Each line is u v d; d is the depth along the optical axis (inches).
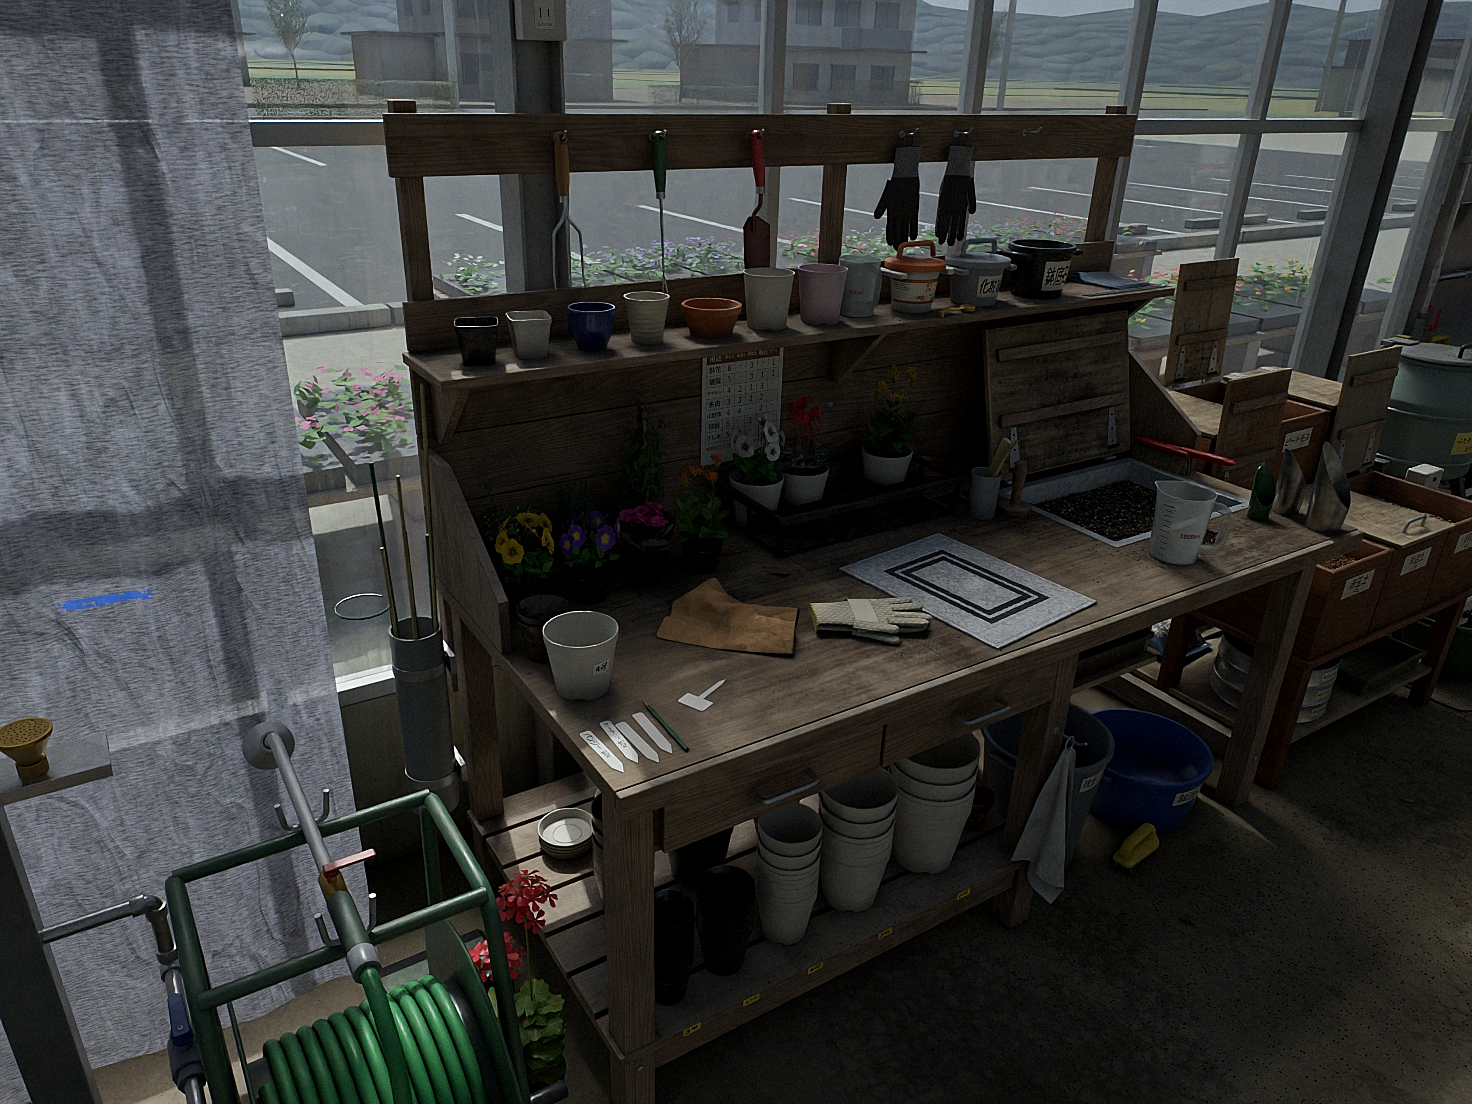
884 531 90.87
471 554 71.50
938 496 98.80
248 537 64.02
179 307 57.15
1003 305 94.93
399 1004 52.84
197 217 56.03
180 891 49.33
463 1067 50.56
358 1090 48.65
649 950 66.99
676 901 72.91
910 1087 76.90
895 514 94.11
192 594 63.01
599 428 84.57
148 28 51.86
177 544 61.43
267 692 68.46
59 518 57.83
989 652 72.33
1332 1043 81.35
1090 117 101.01
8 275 52.48
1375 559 103.24
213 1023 43.96
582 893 83.13
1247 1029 82.36
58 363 54.97
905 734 72.30
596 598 77.08
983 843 89.73
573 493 85.54
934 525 92.44
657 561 78.94
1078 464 107.94
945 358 102.46
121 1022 71.68
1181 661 117.31
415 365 72.16
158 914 58.77
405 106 68.68
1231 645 114.14
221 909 71.82
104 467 57.82
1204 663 123.20
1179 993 85.43
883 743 71.60
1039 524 93.24
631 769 59.33
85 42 50.40
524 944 88.43
